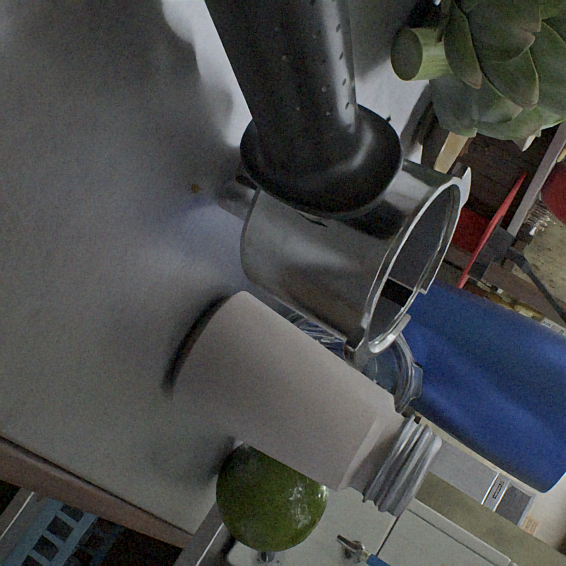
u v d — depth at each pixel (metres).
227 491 0.529
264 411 0.331
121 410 0.317
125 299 0.266
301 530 0.525
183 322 0.329
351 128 0.217
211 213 0.294
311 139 0.209
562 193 3.197
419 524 1.703
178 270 0.294
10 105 0.164
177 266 0.292
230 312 0.342
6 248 0.189
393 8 0.364
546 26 0.275
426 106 0.545
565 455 0.457
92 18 0.174
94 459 0.319
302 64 0.182
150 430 0.365
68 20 0.167
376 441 0.328
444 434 6.476
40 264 0.207
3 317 0.204
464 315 0.485
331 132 0.211
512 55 0.282
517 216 3.380
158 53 0.205
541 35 0.277
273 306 0.452
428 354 0.481
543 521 6.217
